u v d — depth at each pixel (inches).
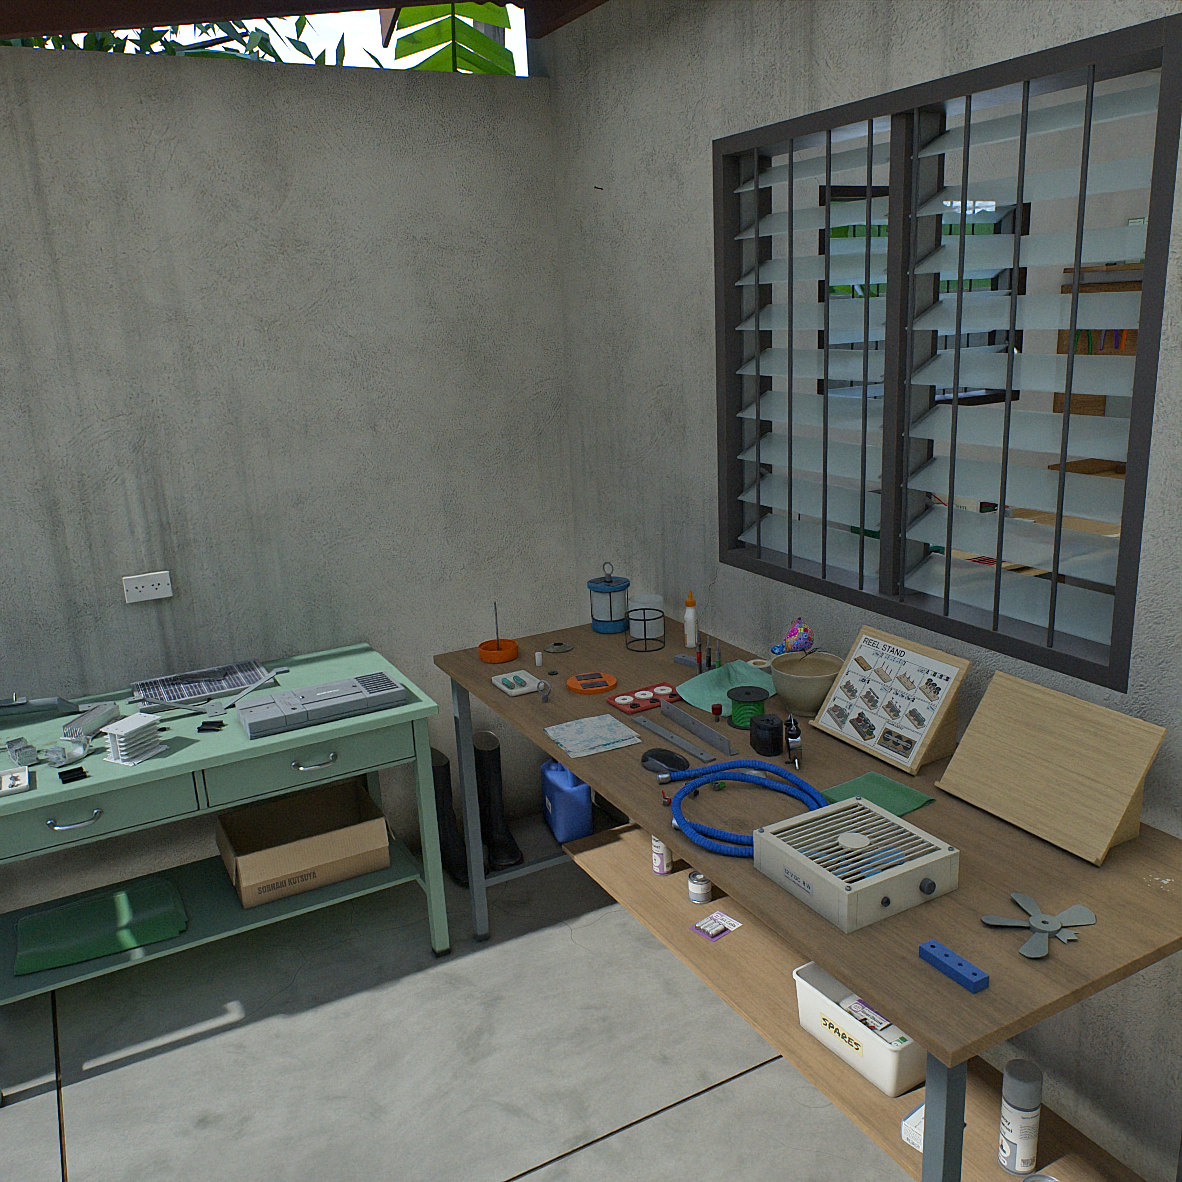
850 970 55.63
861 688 84.31
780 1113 90.43
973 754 73.88
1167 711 67.58
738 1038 99.82
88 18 99.17
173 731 103.35
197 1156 88.95
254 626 121.90
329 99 113.58
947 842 67.92
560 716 91.88
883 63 79.28
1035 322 73.05
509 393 130.87
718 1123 89.68
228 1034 103.96
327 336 118.82
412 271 121.85
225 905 111.95
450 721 136.74
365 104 115.45
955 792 73.14
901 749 78.77
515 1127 90.36
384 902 125.86
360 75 114.56
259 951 117.36
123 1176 87.24
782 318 98.39
